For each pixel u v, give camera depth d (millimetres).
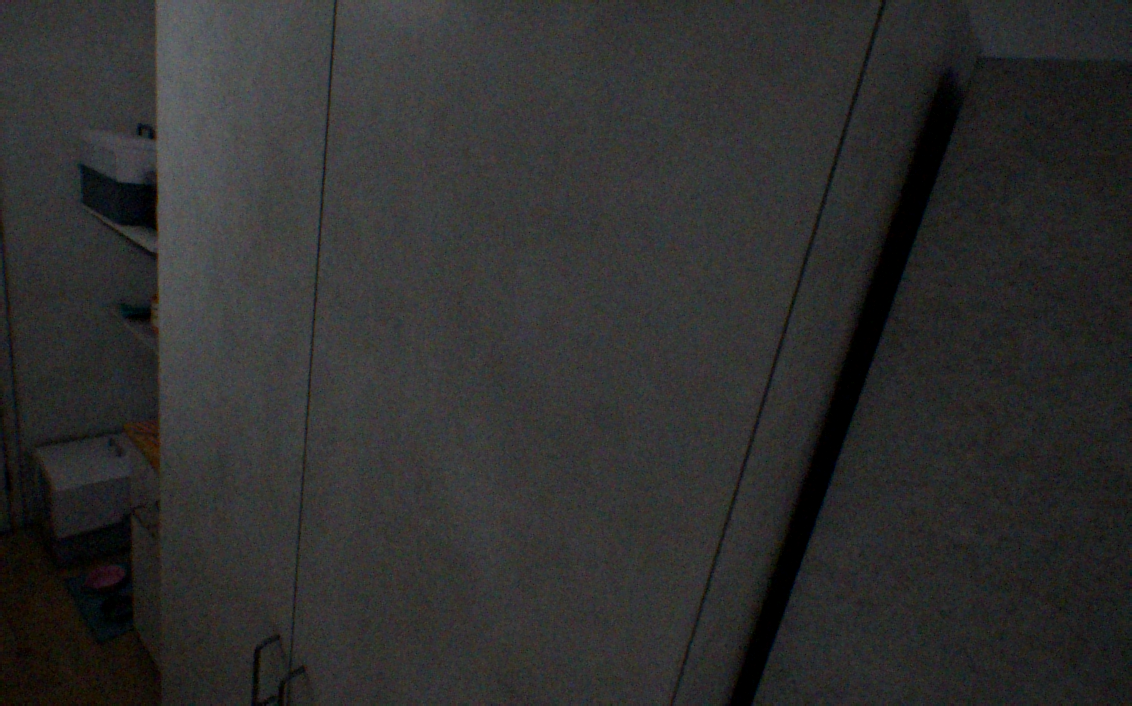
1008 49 771
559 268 525
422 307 655
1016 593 498
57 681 2039
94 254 2591
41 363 2576
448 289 624
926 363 523
